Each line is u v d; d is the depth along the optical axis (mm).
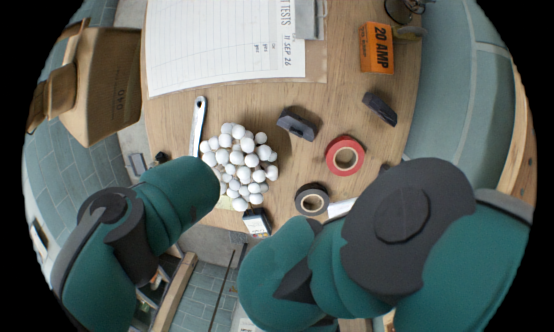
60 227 542
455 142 144
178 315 1358
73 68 166
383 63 174
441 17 104
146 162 1429
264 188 257
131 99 437
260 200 247
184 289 1652
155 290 1549
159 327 1045
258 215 327
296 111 257
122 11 670
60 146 584
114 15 656
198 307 1523
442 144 170
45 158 406
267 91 246
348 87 231
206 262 2121
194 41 206
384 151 271
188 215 53
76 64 174
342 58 211
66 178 677
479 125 99
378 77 216
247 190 246
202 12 182
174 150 307
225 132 225
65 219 624
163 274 1540
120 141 1344
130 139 1322
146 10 166
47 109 115
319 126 264
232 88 247
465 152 126
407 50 185
